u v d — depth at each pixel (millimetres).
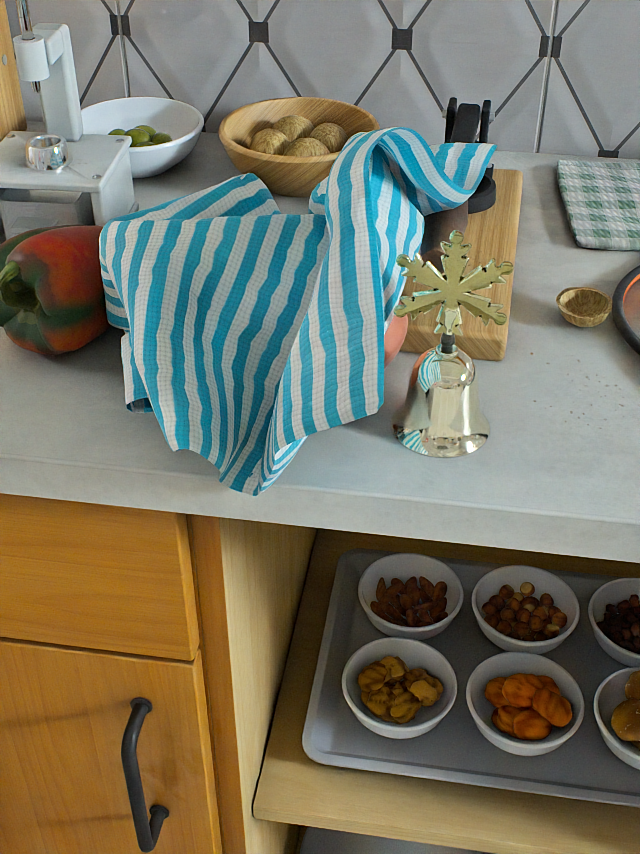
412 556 1004
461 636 977
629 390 609
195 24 857
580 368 626
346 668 895
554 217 782
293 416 464
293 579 965
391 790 855
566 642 972
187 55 874
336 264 463
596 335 655
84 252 605
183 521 614
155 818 780
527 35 821
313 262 553
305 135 823
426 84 857
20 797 811
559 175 822
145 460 559
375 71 858
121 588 643
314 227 557
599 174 824
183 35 864
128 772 695
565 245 748
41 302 596
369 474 549
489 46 831
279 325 547
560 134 865
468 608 1005
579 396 604
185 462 557
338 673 937
